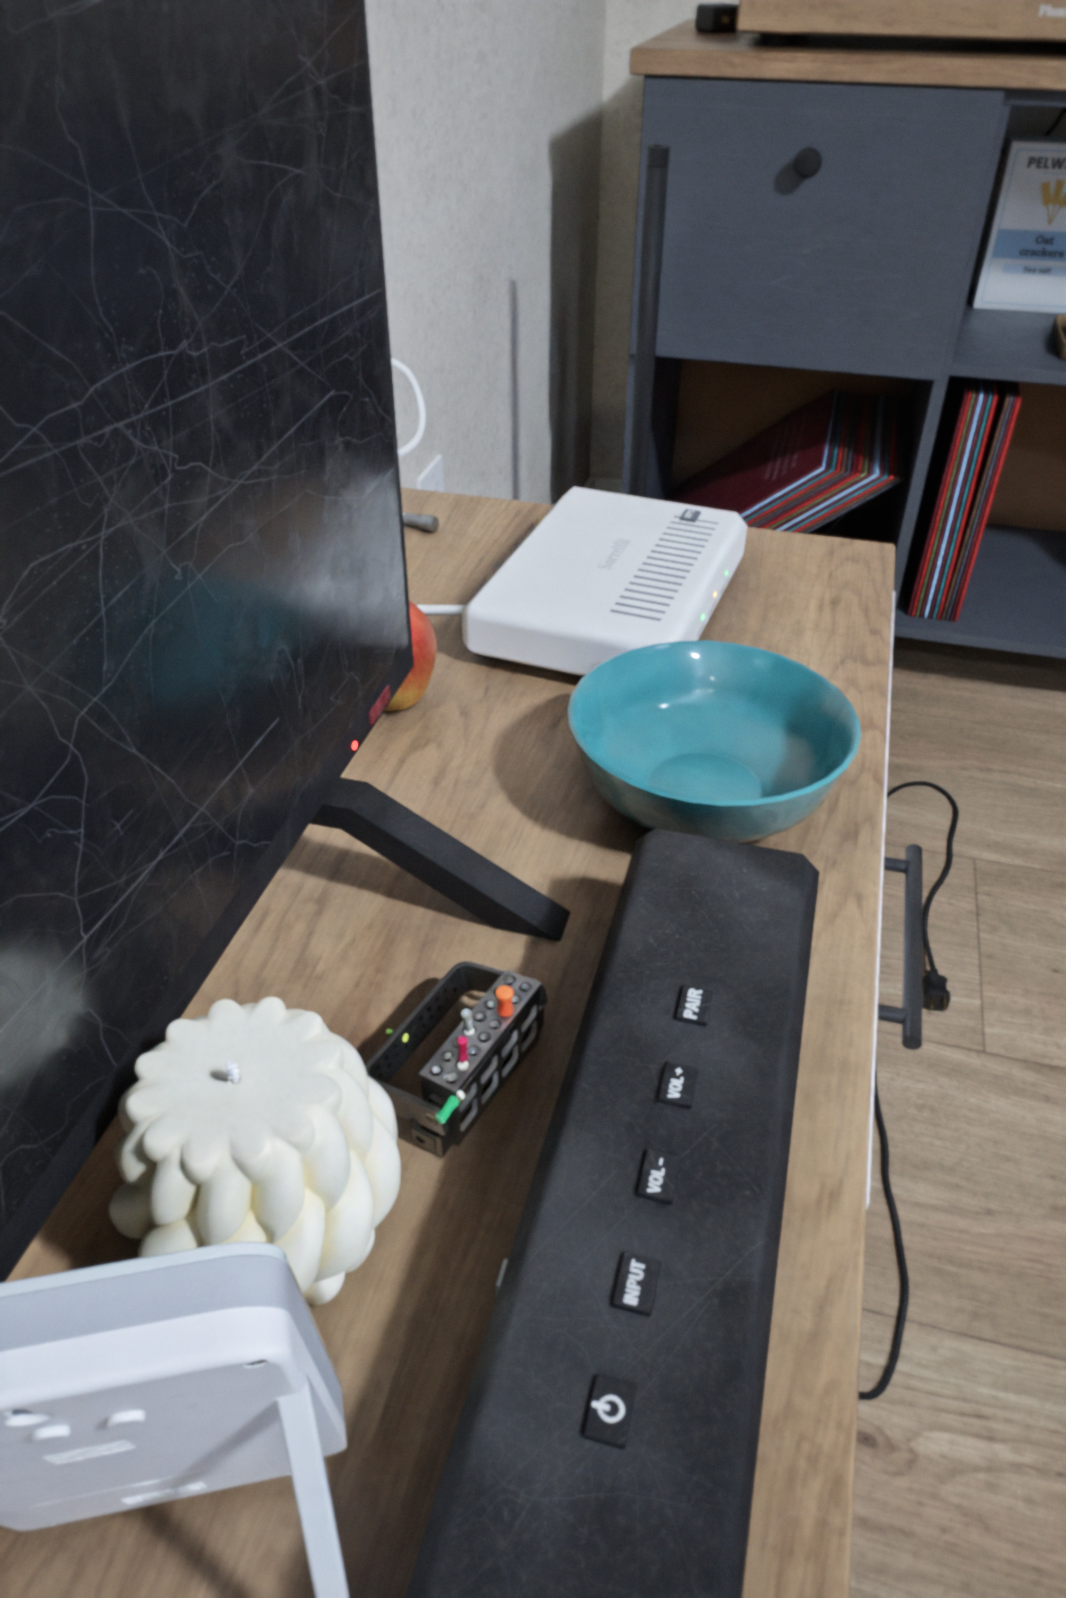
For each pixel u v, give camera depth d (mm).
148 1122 320
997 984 1212
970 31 1172
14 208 247
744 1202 335
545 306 1549
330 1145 323
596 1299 312
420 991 473
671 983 402
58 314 266
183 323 317
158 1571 309
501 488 1487
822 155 1243
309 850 543
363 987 475
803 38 1323
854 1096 432
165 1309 207
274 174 351
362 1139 341
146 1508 321
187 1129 317
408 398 1112
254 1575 308
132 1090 332
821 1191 401
